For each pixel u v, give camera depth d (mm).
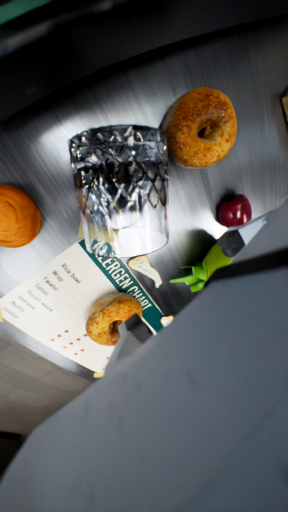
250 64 156
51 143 139
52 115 129
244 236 99
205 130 162
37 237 171
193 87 153
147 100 147
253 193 242
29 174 143
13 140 126
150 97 146
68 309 222
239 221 216
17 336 214
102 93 133
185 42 131
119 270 221
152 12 79
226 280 51
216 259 205
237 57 149
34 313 207
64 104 128
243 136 195
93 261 204
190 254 250
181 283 270
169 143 154
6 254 166
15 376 1416
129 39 95
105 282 222
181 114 139
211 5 89
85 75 113
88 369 297
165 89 147
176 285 268
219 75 153
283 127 208
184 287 276
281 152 227
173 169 188
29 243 170
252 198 246
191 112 138
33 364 1419
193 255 253
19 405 1647
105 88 132
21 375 1435
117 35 87
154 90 144
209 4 88
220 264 198
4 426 1767
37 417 1883
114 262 214
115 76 129
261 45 149
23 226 147
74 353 263
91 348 270
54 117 130
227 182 218
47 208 163
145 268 227
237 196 210
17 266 175
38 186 151
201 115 140
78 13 63
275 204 271
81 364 283
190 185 203
